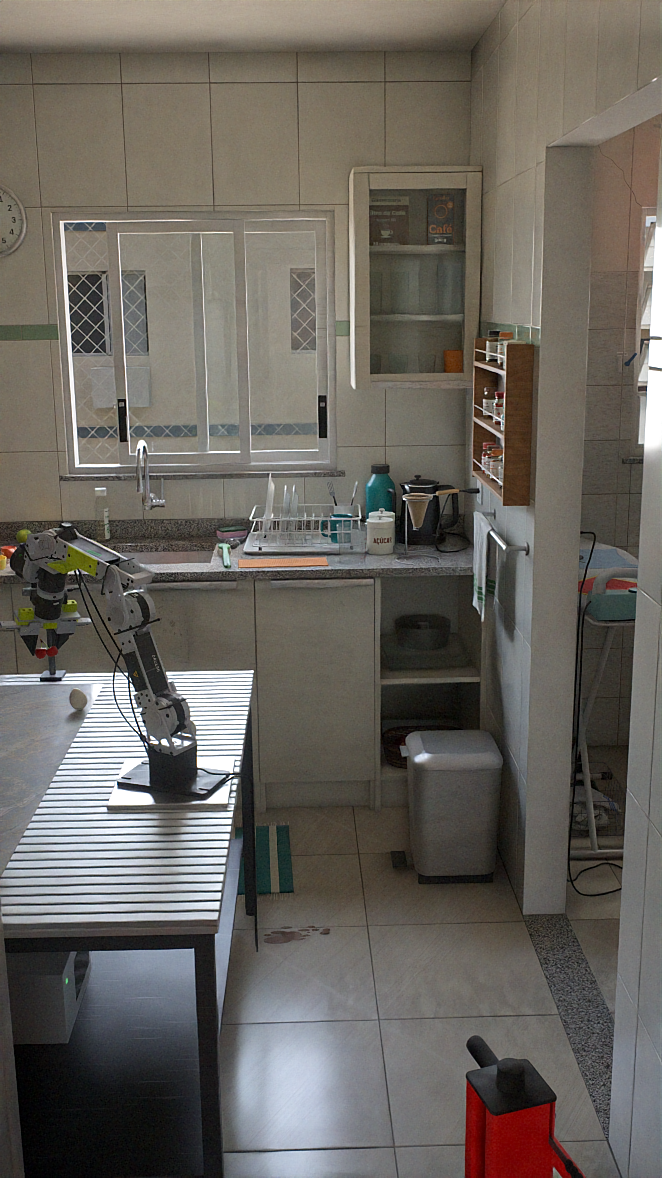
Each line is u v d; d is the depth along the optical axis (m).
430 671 4.076
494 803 3.516
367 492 4.300
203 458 4.387
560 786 3.319
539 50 2.960
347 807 4.150
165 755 2.449
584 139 2.781
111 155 4.100
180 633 3.927
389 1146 2.485
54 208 4.136
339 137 4.112
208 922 1.964
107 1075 2.363
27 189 4.118
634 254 4.240
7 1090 1.632
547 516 3.132
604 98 2.360
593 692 3.951
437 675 4.031
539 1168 1.120
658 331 2.041
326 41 3.888
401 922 3.378
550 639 3.214
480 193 3.874
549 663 3.231
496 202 3.616
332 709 4.009
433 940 3.281
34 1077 2.359
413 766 3.495
